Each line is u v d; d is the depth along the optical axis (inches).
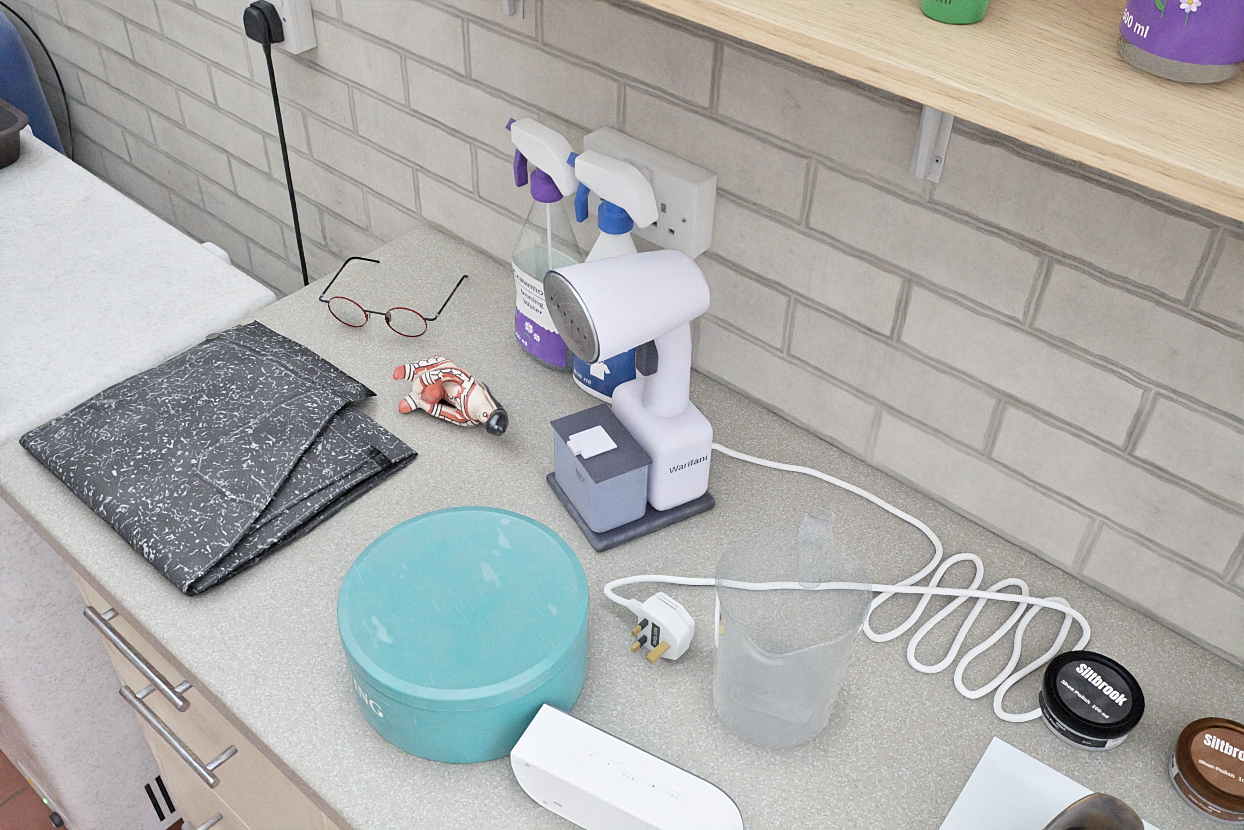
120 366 52.26
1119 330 35.70
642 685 37.61
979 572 41.27
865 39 26.54
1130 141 23.15
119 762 63.43
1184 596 39.00
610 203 42.50
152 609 39.44
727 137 42.42
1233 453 35.16
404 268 55.10
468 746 34.62
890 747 36.06
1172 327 34.46
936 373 41.41
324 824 42.74
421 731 34.30
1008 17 27.74
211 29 63.15
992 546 42.54
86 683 58.83
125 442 43.67
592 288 36.04
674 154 44.63
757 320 46.15
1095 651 39.02
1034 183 35.15
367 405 47.63
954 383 41.09
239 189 70.38
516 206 52.88
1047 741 36.33
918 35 26.79
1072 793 34.89
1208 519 36.90
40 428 45.17
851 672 38.17
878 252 40.44
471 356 50.20
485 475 44.72
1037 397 39.00
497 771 35.13
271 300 56.83
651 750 35.80
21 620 53.81
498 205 53.75
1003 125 24.59
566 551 37.23
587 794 32.43
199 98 68.02
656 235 45.56
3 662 54.24
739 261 45.18
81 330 54.16
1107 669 37.01
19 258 58.52
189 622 39.07
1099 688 36.46
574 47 45.33
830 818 34.20
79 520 42.44
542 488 44.26
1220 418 34.88
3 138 63.97
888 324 41.76
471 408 45.16
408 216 59.31
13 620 53.45
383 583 36.10
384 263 55.38
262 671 37.65
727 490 44.41
